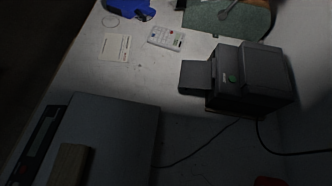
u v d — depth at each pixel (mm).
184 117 544
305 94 491
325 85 436
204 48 694
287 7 640
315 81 467
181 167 475
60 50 1649
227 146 519
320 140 423
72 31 1775
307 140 458
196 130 530
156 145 493
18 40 1641
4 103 1353
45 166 386
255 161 508
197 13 657
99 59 603
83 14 1907
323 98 435
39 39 1677
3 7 1807
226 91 469
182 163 480
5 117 1306
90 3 2003
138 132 448
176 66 634
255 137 544
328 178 389
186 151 496
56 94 526
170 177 460
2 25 1698
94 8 720
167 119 534
